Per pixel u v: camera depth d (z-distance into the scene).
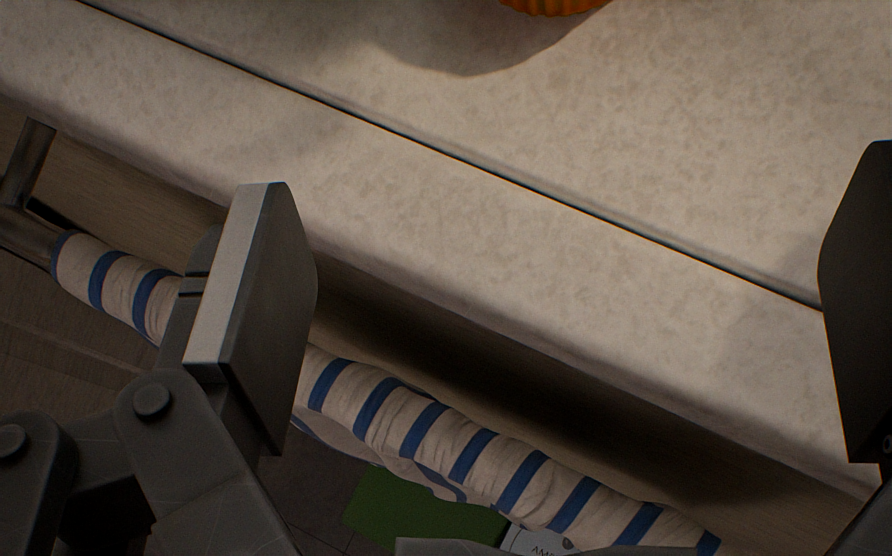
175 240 0.608
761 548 0.678
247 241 0.099
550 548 0.974
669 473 0.522
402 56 0.191
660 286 0.179
